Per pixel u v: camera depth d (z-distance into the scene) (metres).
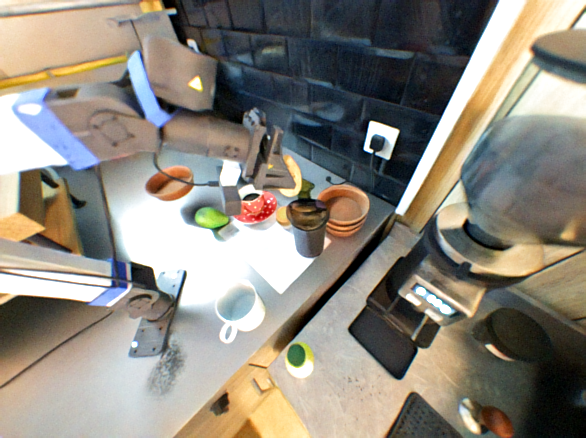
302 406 0.435
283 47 0.612
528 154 0.190
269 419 1.068
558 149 0.182
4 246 0.245
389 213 0.626
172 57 0.202
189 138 0.251
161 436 0.342
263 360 0.523
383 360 0.469
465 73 0.339
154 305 0.423
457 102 0.368
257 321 0.426
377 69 0.458
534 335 0.412
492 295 0.538
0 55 0.724
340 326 0.530
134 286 0.355
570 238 0.186
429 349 0.486
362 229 0.593
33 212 0.416
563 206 0.172
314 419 0.421
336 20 0.462
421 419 0.405
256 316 0.409
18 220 0.384
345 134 0.630
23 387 0.399
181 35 1.030
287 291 0.489
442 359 0.472
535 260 0.277
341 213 0.570
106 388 0.389
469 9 0.315
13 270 0.221
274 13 0.569
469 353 0.476
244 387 0.533
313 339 0.515
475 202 0.246
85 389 0.390
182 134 0.245
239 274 0.526
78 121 0.187
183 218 0.669
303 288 0.491
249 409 0.843
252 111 0.298
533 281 0.474
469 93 0.350
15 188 0.427
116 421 0.358
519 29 0.292
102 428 0.353
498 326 0.426
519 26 0.291
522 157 0.190
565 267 0.414
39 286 0.272
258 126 0.273
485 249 0.290
